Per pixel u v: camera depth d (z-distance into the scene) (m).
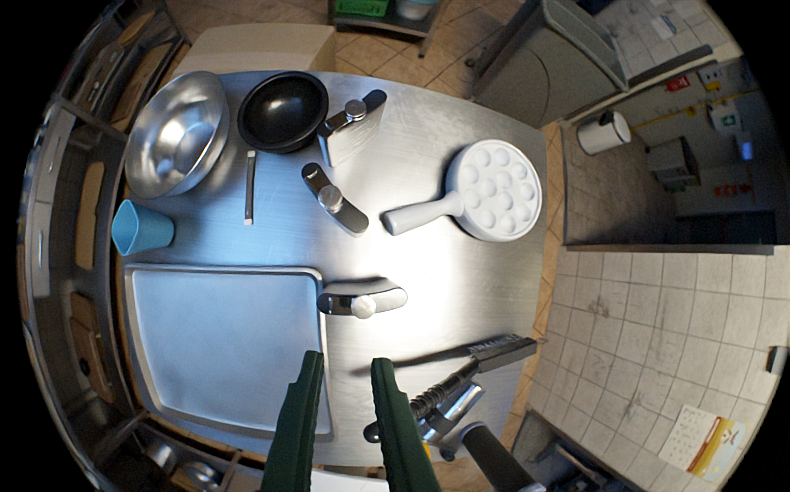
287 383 0.304
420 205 0.300
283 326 0.304
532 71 0.757
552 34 0.516
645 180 1.906
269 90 0.249
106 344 0.572
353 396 0.329
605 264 1.078
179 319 0.260
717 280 0.391
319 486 0.337
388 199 0.337
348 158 0.319
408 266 0.345
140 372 0.227
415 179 0.345
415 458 0.067
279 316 0.303
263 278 0.297
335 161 0.299
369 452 0.336
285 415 0.074
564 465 1.738
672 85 0.824
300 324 0.310
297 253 0.310
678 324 0.568
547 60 0.653
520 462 1.527
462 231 0.363
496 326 0.381
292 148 0.258
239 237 0.289
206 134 0.264
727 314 0.311
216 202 0.278
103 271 0.593
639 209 1.832
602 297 1.069
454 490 1.379
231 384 0.281
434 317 0.355
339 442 0.324
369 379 0.335
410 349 0.348
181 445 0.726
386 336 0.340
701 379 0.356
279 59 0.593
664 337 0.629
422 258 0.349
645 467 0.408
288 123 0.284
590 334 1.101
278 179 0.301
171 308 0.256
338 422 0.324
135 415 0.607
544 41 0.567
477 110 0.368
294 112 0.284
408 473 0.060
